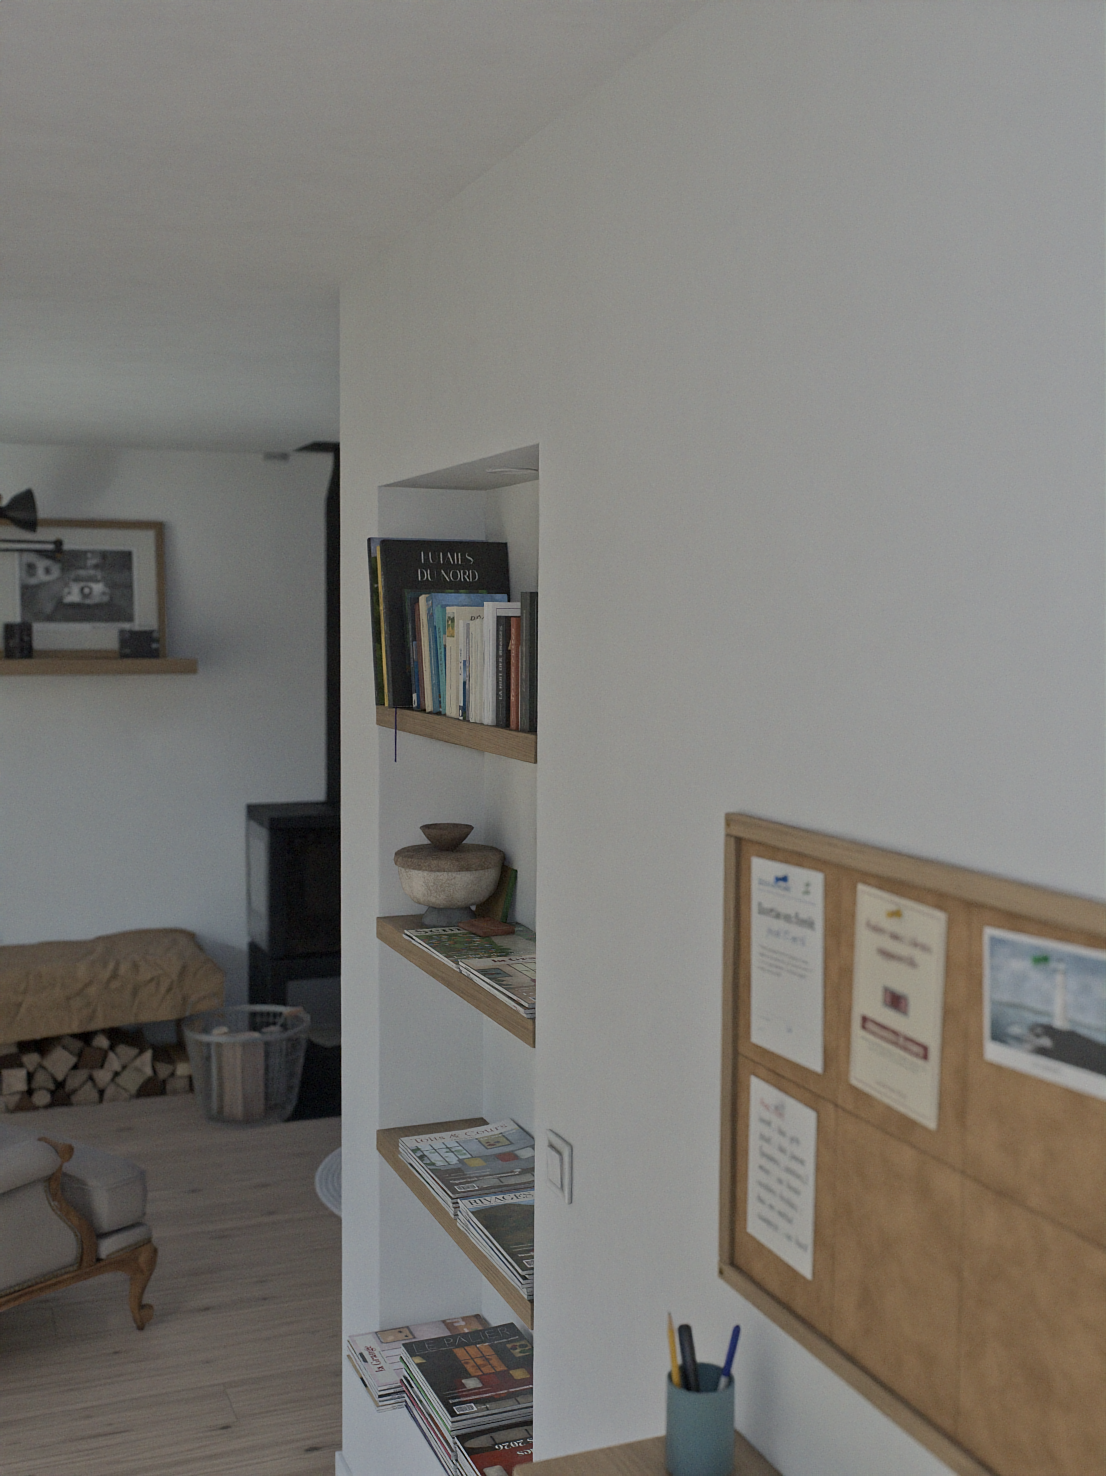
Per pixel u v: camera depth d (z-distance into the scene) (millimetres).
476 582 2846
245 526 6473
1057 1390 1183
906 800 1367
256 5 1698
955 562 1296
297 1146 5455
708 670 1705
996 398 1243
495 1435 2525
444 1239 3061
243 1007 5990
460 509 2974
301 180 2380
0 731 6169
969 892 1258
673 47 1754
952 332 1294
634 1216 1912
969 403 1275
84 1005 5780
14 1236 3717
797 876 1518
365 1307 3108
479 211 2361
